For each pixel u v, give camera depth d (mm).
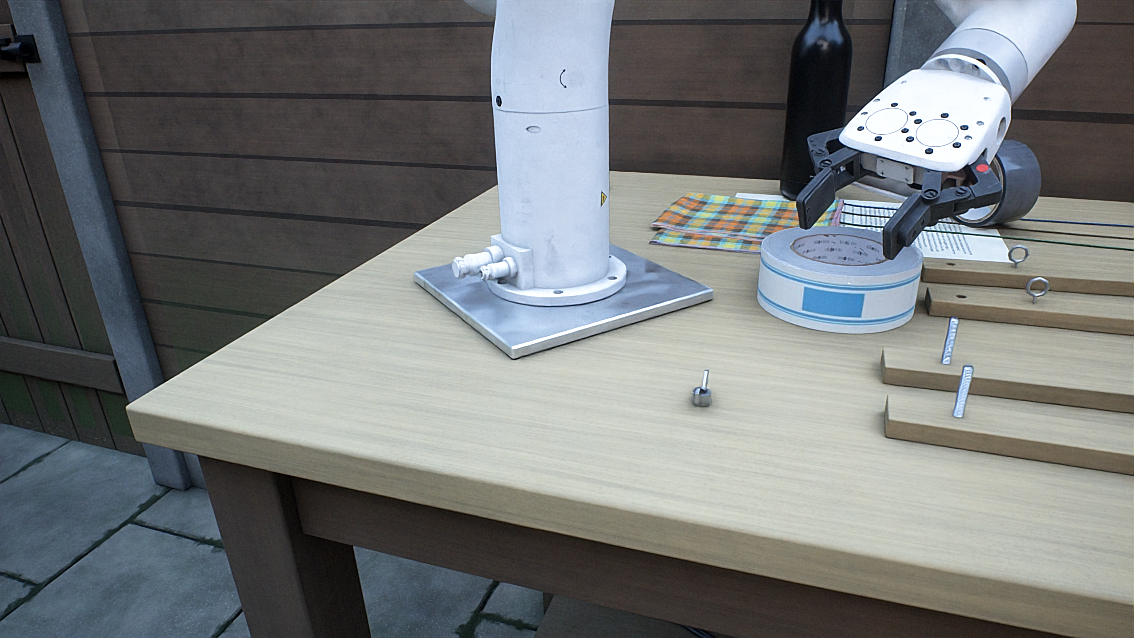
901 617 418
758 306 637
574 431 467
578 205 603
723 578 448
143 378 1668
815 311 586
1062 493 397
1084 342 559
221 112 1335
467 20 1117
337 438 466
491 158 1198
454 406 498
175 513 1723
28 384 1887
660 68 1055
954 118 543
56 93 1405
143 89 1372
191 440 498
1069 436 421
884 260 593
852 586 372
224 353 580
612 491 411
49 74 1392
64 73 1385
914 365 504
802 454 438
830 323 584
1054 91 908
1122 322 565
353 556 636
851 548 365
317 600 593
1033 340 564
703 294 641
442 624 1405
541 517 422
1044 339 565
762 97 1026
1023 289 656
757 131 1047
